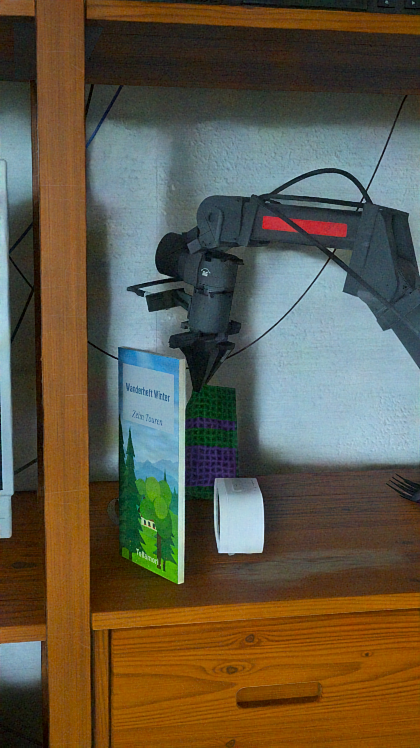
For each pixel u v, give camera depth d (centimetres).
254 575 113.9
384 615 109.7
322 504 141.6
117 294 158.1
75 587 102.4
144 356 111.7
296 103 158.4
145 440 113.2
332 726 110.8
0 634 101.7
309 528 130.9
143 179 155.9
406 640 110.8
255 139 158.1
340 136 160.6
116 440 162.1
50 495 100.2
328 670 109.6
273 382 165.5
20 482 160.3
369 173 162.6
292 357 165.4
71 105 94.3
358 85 140.3
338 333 166.2
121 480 118.0
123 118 153.7
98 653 104.1
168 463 110.0
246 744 109.2
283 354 165.0
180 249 138.6
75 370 98.6
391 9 104.5
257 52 111.8
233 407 145.0
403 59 115.8
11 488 113.6
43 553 123.2
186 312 160.7
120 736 106.2
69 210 95.9
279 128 158.5
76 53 93.5
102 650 104.1
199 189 157.8
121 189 155.5
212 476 141.3
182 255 138.2
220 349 142.2
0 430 112.1
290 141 159.2
